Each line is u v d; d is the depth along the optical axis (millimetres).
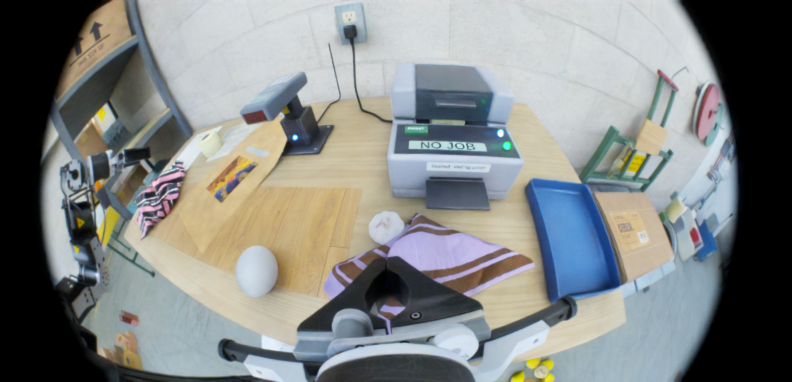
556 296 187
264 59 525
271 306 236
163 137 816
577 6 249
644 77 277
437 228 275
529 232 277
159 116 531
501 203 319
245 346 64
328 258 283
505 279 238
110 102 433
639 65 259
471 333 51
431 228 259
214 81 569
